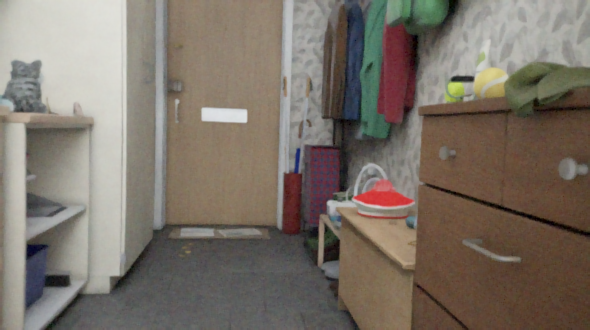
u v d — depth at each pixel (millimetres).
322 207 3532
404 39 2290
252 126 3938
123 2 2293
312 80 3860
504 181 892
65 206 2257
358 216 1992
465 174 1038
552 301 758
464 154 1044
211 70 3873
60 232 2301
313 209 3526
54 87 2287
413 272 1335
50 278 2216
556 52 1339
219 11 3847
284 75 3818
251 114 3931
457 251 1068
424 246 1248
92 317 2095
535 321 798
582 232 1168
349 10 2909
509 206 874
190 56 3848
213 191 3943
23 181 1614
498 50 1626
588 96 674
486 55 1192
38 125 1720
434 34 2148
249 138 3943
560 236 742
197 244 3375
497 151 917
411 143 2377
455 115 1092
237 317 2127
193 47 3846
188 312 2168
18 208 1618
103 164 2334
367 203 1972
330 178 3523
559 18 1333
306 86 3858
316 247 3225
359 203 2000
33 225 1842
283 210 3787
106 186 2342
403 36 2290
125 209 2363
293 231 3763
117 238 2365
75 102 2225
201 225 3998
